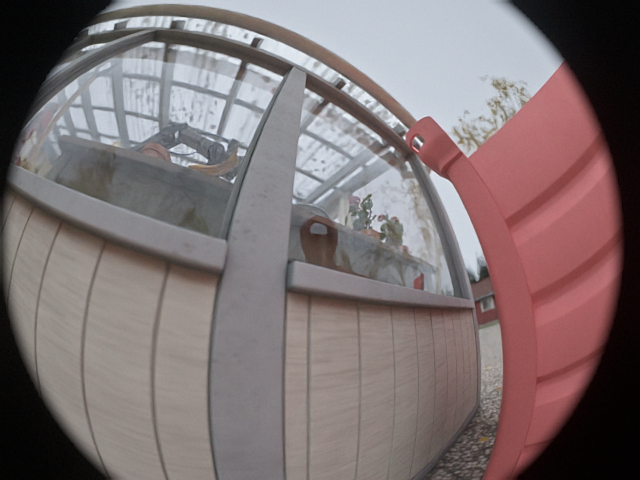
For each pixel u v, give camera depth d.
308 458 0.158
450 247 0.916
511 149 0.196
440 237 1.000
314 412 0.202
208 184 0.394
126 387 0.099
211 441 0.122
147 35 0.340
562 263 0.105
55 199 0.085
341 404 0.227
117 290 0.141
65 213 0.098
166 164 0.342
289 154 0.396
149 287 0.168
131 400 0.095
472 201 0.280
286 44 0.756
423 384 0.335
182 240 0.194
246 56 0.724
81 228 0.123
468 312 0.677
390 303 0.359
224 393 0.160
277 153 0.376
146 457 0.057
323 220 0.540
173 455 0.082
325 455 0.169
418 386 0.325
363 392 0.254
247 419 0.156
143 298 0.159
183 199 0.385
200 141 0.611
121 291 0.144
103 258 0.140
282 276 0.270
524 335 0.139
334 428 0.200
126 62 0.554
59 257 0.092
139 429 0.078
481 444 0.199
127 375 0.108
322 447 0.175
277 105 0.476
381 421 0.240
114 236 0.144
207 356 0.175
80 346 0.080
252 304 0.229
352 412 0.227
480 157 0.266
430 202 1.097
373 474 0.168
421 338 0.394
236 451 0.124
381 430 0.230
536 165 0.150
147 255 0.180
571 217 0.091
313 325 0.266
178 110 1.212
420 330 0.404
